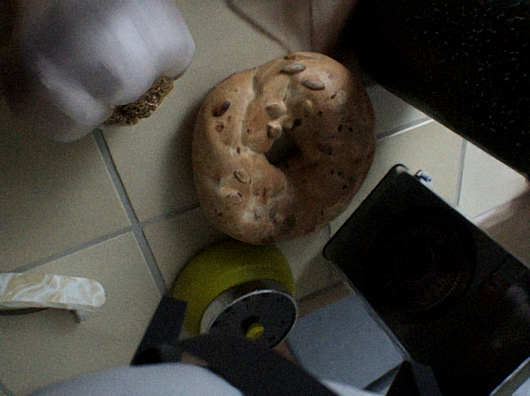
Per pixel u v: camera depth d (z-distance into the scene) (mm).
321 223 222
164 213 220
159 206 217
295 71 180
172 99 191
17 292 195
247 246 239
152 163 203
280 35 195
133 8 123
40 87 120
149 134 195
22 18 124
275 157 228
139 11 124
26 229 196
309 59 186
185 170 212
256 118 183
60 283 210
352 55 214
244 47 191
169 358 60
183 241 234
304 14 195
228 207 197
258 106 181
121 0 122
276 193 210
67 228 204
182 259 240
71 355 245
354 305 1262
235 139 184
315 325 1265
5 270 202
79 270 218
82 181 195
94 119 129
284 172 219
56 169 187
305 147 208
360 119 198
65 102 123
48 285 206
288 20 192
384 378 1085
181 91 191
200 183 198
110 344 252
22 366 235
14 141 174
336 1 195
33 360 236
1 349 224
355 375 1125
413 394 68
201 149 188
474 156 291
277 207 210
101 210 206
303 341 1245
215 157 185
